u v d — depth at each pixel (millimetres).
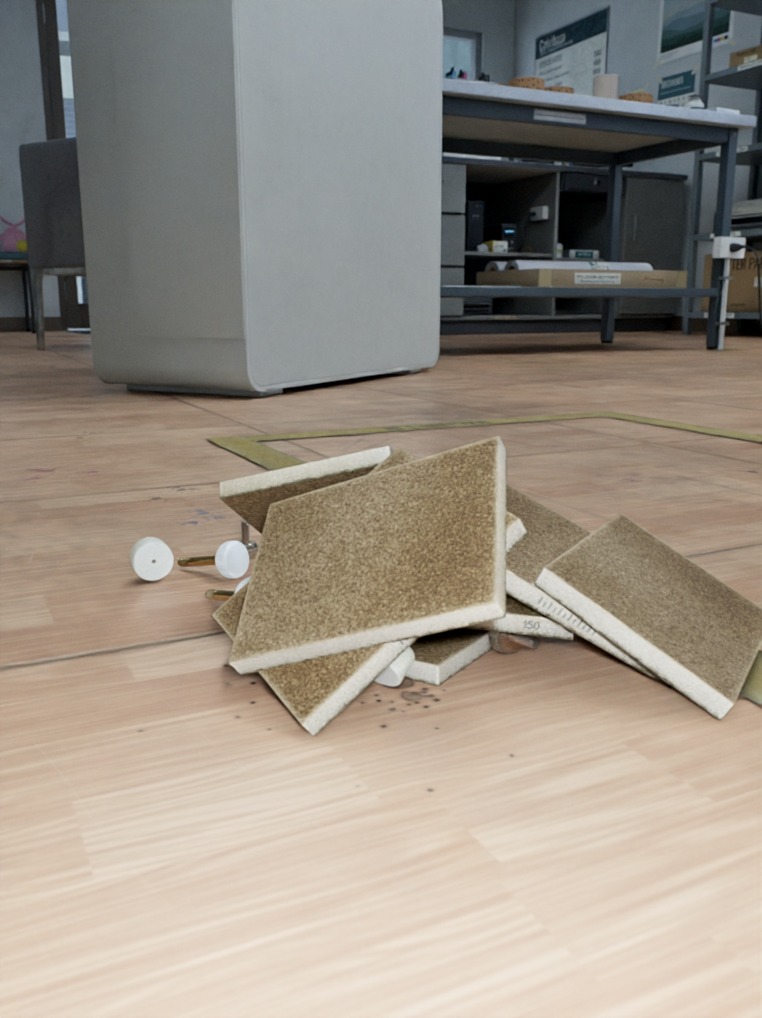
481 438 1163
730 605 463
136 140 1611
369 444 1116
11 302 5581
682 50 5289
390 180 1992
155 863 282
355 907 261
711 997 227
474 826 301
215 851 288
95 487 858
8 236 5255
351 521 414
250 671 391
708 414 1408
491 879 274
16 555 627
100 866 280
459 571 361
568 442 1129
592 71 5999
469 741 360
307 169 1704
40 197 3199
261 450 1060
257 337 1619
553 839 294
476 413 1426
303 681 373
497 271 3234
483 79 2760
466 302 5202
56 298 5690
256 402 1590
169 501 797
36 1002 226
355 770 338
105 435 1196
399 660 395
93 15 1606
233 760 345
